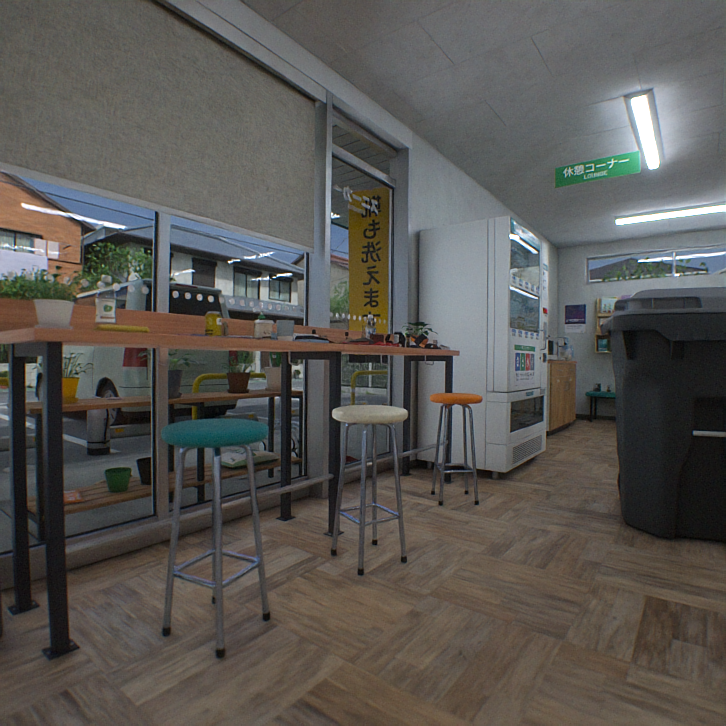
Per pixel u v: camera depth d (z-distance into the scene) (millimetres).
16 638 1238
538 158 3868
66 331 1179
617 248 6414
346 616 1432
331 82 2683
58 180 1590
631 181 4279
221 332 2043
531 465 3597
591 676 1131
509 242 3061
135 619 1377
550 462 3705
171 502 2556
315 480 2025
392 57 2582
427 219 3637
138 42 1811
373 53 2549
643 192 4544
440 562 1837
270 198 2411
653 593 1551
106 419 3735
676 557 1843
